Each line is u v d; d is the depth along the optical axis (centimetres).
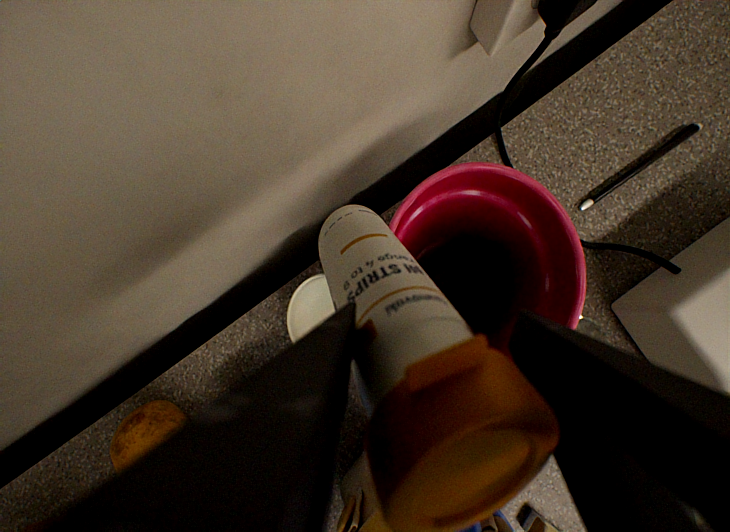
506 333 24.5
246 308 52.3
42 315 21.1
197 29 12.1
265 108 17.5
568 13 18.6
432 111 31.5
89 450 32.9
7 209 13.7
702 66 32.7
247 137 18.5
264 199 25.8
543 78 45.6
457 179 21.5
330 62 17.5
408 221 23.5
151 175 16.5
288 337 32.8
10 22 9.2
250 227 28.5
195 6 11.4
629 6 42.7
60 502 32.7
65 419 43.3
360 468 26.6
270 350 32.8
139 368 43.9
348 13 15.6
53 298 20.3
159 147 15.4
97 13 10.1
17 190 13.2
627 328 30.0
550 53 38.6
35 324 21.5
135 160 15.2
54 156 12.9
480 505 5.7
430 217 25.5
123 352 35.2
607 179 32.4
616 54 33.1
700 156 32.2
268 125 18.7
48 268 17.8
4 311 18.7
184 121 15.0
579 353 5.1
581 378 5.1
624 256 31.9
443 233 30.0
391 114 26.9
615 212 32.2
